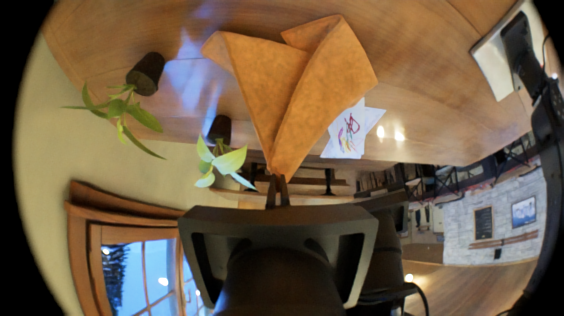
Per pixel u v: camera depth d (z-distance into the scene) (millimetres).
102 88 188
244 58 156
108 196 319
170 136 400
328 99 174
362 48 162
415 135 353
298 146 176
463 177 2682
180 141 429
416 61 170
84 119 225
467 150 413
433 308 1133
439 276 2074
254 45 153
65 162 155
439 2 86
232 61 153
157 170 668
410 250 5111
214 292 79
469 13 75
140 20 108
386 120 308
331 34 143
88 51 101
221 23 143
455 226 2630
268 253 66
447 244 2688
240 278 53
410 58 169
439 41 131
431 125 305
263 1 124
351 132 357
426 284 1983
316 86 170
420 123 304
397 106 264
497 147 365
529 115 143
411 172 3395
